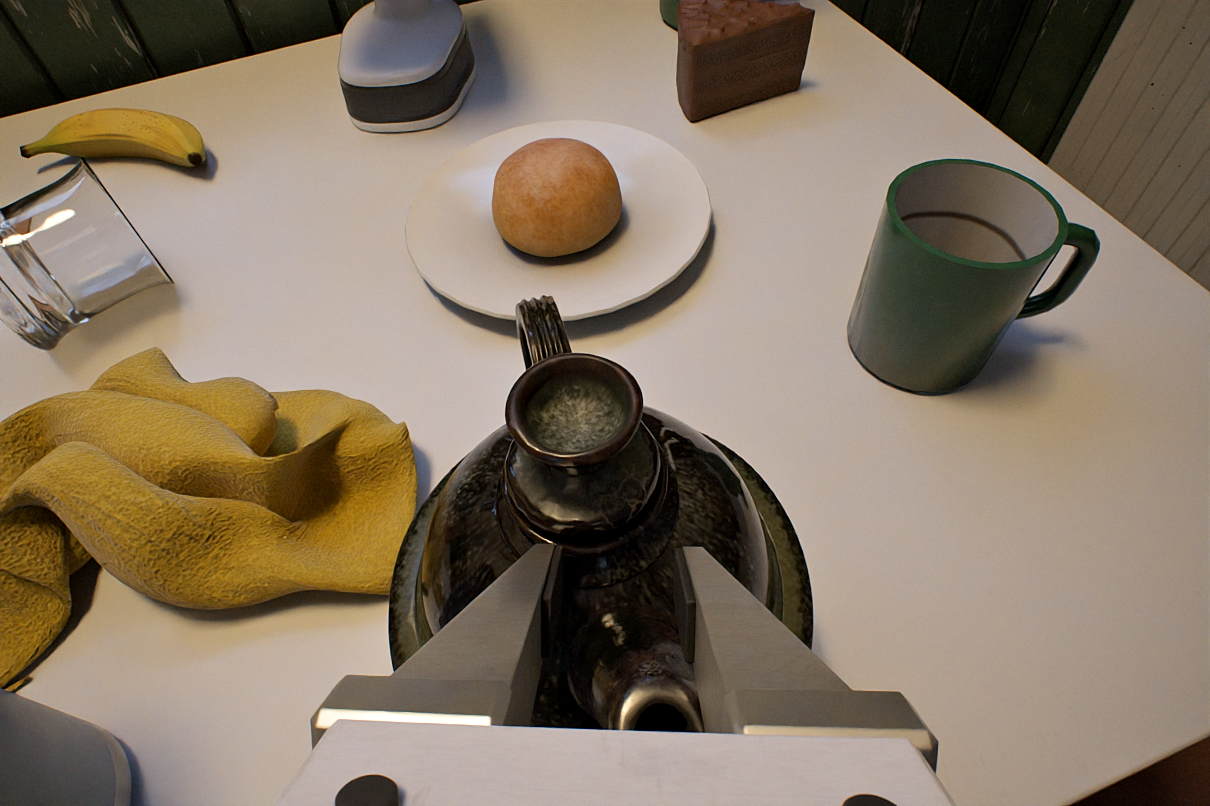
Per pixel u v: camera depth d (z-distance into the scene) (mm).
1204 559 315
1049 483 344
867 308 370
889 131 527
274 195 534
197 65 696
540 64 623
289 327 447
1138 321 401
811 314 422
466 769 74
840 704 92
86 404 340
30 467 346
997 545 327
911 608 312
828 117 543
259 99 624
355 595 336
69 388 430
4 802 221
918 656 300
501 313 413
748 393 390
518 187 432
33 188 567
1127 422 361
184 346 444
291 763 293
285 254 491
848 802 66
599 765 74
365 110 559
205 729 303
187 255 499
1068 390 376
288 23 696
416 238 463
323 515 355
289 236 503
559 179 426
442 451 382
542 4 695
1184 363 381
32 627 325
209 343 444
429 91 550
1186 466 344
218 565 320
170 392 354
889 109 545
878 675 297
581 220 433
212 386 360
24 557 317
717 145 531
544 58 629
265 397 370
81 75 668
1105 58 828
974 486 346
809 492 351
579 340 422
